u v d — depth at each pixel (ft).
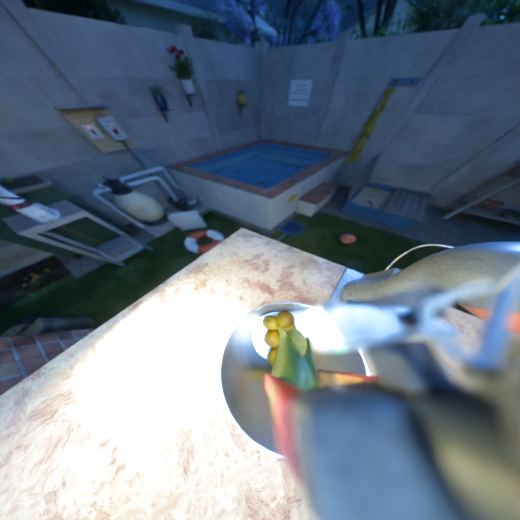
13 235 4.068
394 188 7.991
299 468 0.166
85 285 4.913
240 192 5.415
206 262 2.245
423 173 7.297
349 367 0.849
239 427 0.613
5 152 3.842
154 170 6.087
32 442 1.115
